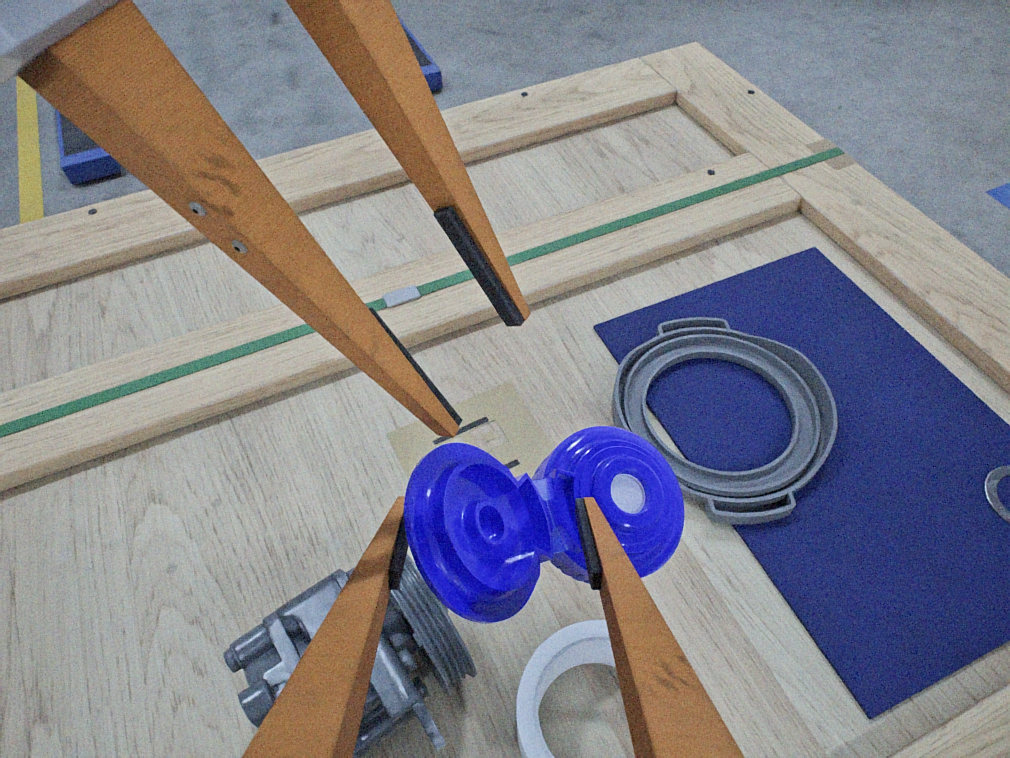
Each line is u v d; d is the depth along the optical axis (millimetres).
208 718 430
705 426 550
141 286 670
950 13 2168
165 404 558
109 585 485
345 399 580
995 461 524
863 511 501
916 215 678
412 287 628
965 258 639
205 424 568
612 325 618
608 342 606
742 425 549
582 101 818
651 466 186
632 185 748
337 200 741
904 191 1634
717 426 549
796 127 775
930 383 570
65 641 462
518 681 439
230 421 569
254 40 2170
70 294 665
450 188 132
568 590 475
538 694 389
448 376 592
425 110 126
